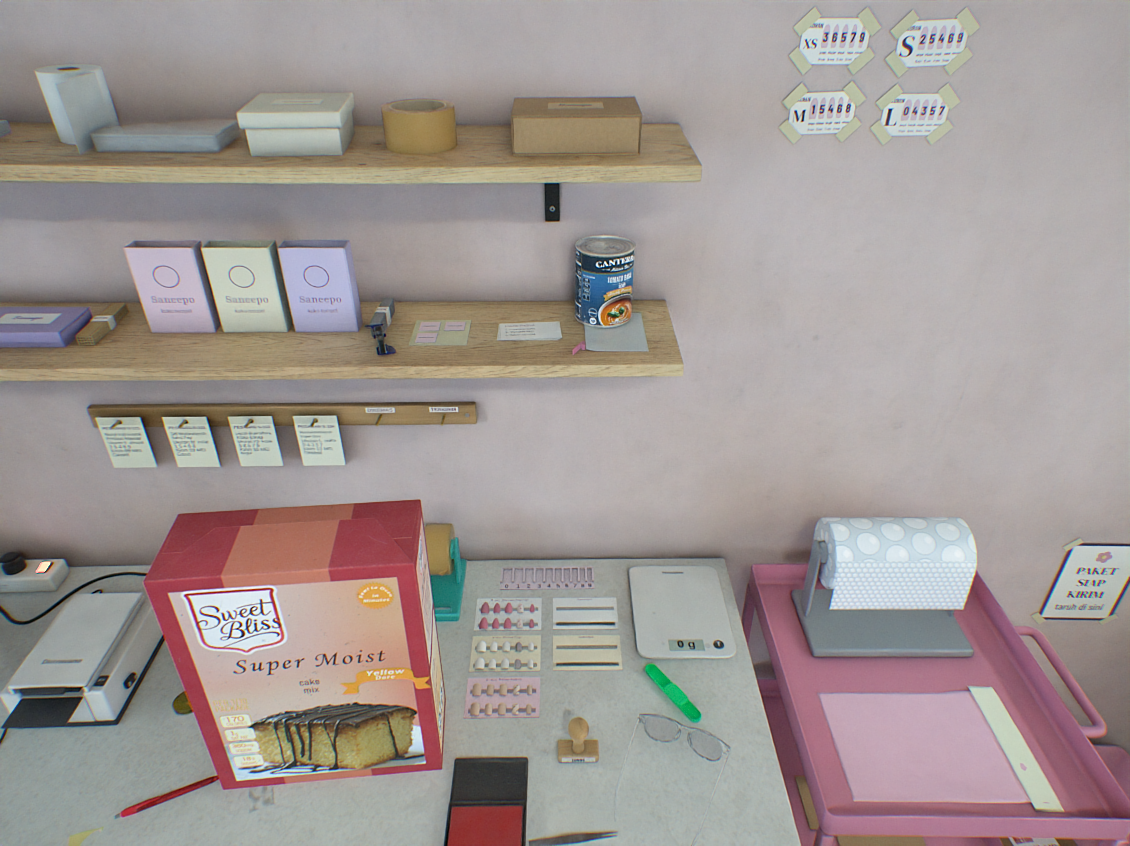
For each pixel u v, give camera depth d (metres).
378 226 1.214
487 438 1.427
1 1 1.054
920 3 1.060
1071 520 1.539
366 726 1.120
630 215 1.208
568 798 1.150
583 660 1.356
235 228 1.215
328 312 1.169
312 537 1.006
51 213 1.203
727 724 1.252
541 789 1.162
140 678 1.323
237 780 1.158
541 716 1.265
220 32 1.072
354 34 1.073
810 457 1.455
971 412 1.405
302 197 1.190
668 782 1.170
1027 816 1.159
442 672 1.339
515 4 1.055
